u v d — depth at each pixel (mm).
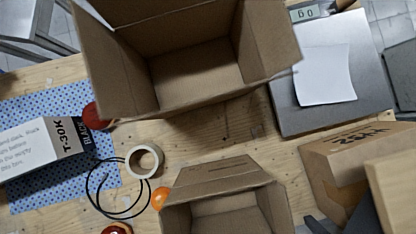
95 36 252
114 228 432
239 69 479
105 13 276
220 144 476
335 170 354
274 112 464
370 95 428
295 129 425
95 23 262
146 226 467
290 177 472
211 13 355
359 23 435
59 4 887
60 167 472
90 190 470
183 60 480
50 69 484
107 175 466
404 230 207
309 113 426
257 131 477
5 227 467
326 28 435
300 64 422
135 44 387
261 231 364
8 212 469
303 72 423
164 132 477
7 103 479
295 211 468
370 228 260
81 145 424
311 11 448
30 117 478
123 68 309
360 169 354
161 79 478
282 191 273
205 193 269
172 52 481
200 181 342
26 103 479
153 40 393
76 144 410
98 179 471
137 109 316
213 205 465
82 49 218
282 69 261
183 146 475
